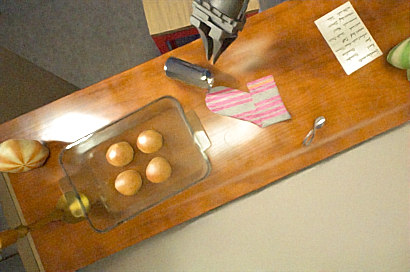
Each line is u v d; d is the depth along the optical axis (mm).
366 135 421
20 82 574
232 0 227
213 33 238
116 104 424
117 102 425
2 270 879
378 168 313
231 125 422
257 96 421
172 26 509
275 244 240
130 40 1312
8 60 564
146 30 1316
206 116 423
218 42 261
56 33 1315
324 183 344
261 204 372
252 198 422
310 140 394
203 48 430
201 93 426
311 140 394
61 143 420
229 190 416
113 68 1303
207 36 283
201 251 299
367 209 230
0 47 555
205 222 404
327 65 428
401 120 423
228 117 423
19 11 1322
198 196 415
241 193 415
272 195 391
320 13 434
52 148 420
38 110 424
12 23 1318
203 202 414
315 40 431
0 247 254
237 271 223
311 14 434
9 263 987
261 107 420
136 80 427
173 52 430
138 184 381
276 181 461
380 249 172
